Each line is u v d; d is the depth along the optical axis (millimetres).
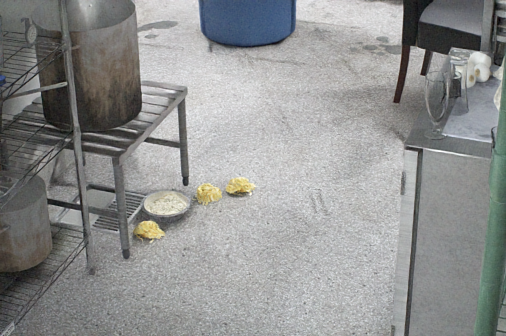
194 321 3455
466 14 4519
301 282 3628
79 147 3426
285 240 3846
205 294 3578
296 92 4859
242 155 4375
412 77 4979
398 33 5422
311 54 5213
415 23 4522
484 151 2467
